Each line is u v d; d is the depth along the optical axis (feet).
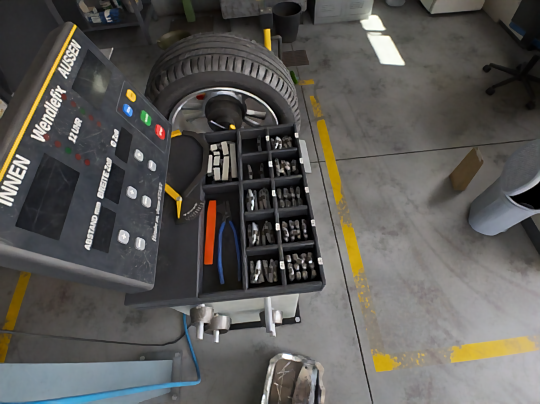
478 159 5.025
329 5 8.700
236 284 2.321
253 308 3.447
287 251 2.417
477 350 4.323
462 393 4.055
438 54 8.126
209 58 2.740
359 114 7.033
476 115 6.835
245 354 4.464
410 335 4.482
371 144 6.523
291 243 2.326
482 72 7.637
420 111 6.990
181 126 3.756
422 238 5.303
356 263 5.125
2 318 4.913
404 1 9.483
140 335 4.678
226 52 2.802
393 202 5.725
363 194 5.855
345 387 4.173
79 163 1.372
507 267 4.945
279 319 3.419
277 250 2.369
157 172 1.954
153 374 3.723
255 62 2.878
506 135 6.472
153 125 2.048
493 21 8.892
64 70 1.423
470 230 5.334
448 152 6.301
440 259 5.082
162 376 3.984
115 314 4.869
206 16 9.761
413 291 4.824
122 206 1.568
